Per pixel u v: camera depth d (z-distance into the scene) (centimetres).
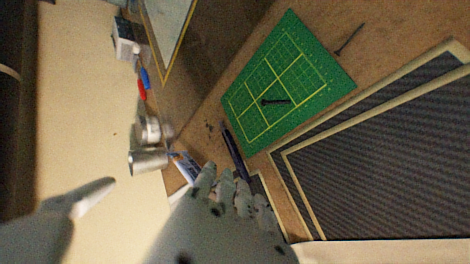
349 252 17.8
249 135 27.4
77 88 64.9
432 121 12.8
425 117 13.1
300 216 21.9
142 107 76.6
